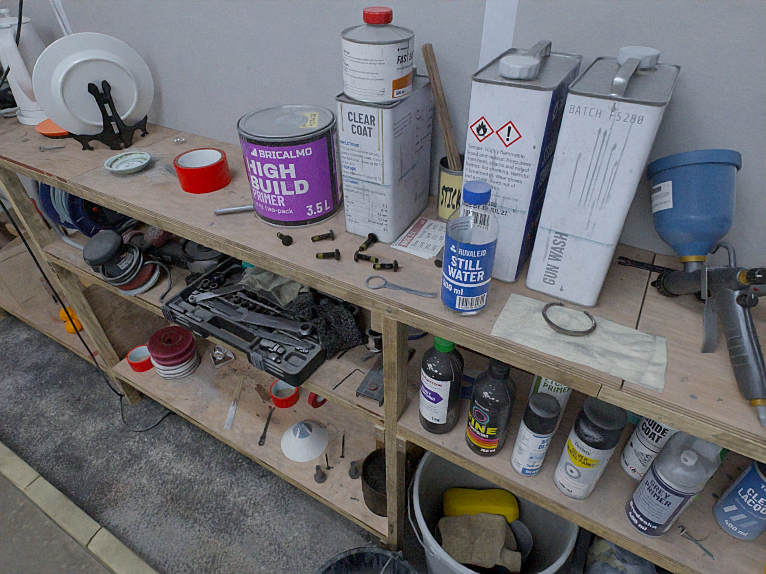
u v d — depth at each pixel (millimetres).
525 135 589
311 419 1540
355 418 1540
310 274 776
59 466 1679
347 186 791
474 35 746
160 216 923
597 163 565
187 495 1587
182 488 1606
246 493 1588
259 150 781
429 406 831
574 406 922
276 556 1433
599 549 1102
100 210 1321
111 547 1430
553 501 781
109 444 1744
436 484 1286
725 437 541
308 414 1556
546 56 668
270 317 1064
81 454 1714
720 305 573
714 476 806
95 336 1632
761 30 574
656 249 787
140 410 1859
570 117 552
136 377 1693
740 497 694
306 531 1488
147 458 1696
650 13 619
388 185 751
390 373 817
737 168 624
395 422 900
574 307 686
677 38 619
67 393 1931
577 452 715
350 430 1505
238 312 1115
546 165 659
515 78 568
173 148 1167
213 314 1084
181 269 1296
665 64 614
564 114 558
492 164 633
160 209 933
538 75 597
